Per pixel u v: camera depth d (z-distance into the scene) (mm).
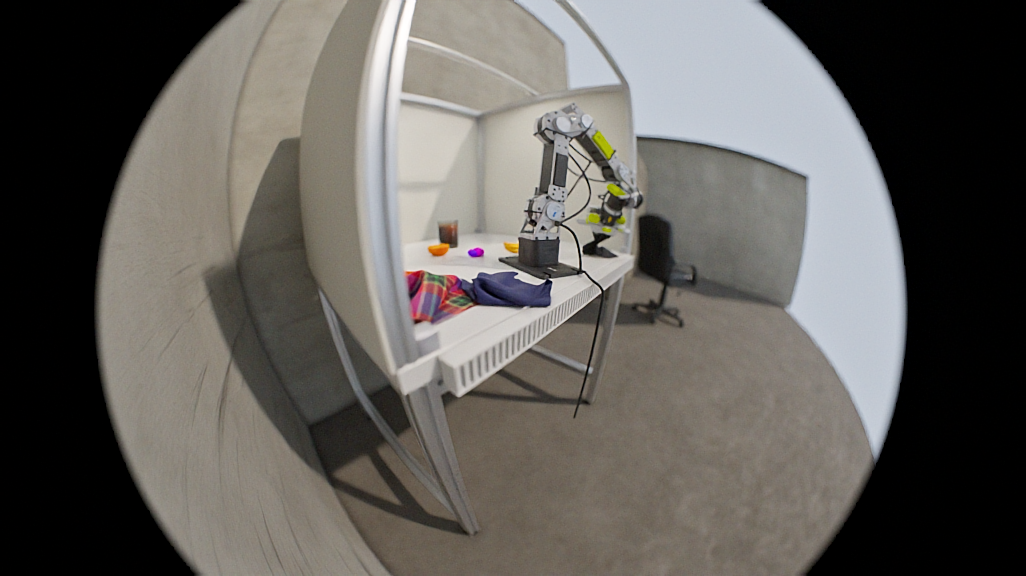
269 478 249
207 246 274
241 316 522
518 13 962
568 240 1073
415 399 259
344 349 910
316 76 258
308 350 919
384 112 133
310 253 564
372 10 65
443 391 293
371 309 190
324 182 230
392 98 128
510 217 1248
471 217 1329
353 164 139
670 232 1644
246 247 572
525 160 1058
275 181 585
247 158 429
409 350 225
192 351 159
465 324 315
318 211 300
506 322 327
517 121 989
